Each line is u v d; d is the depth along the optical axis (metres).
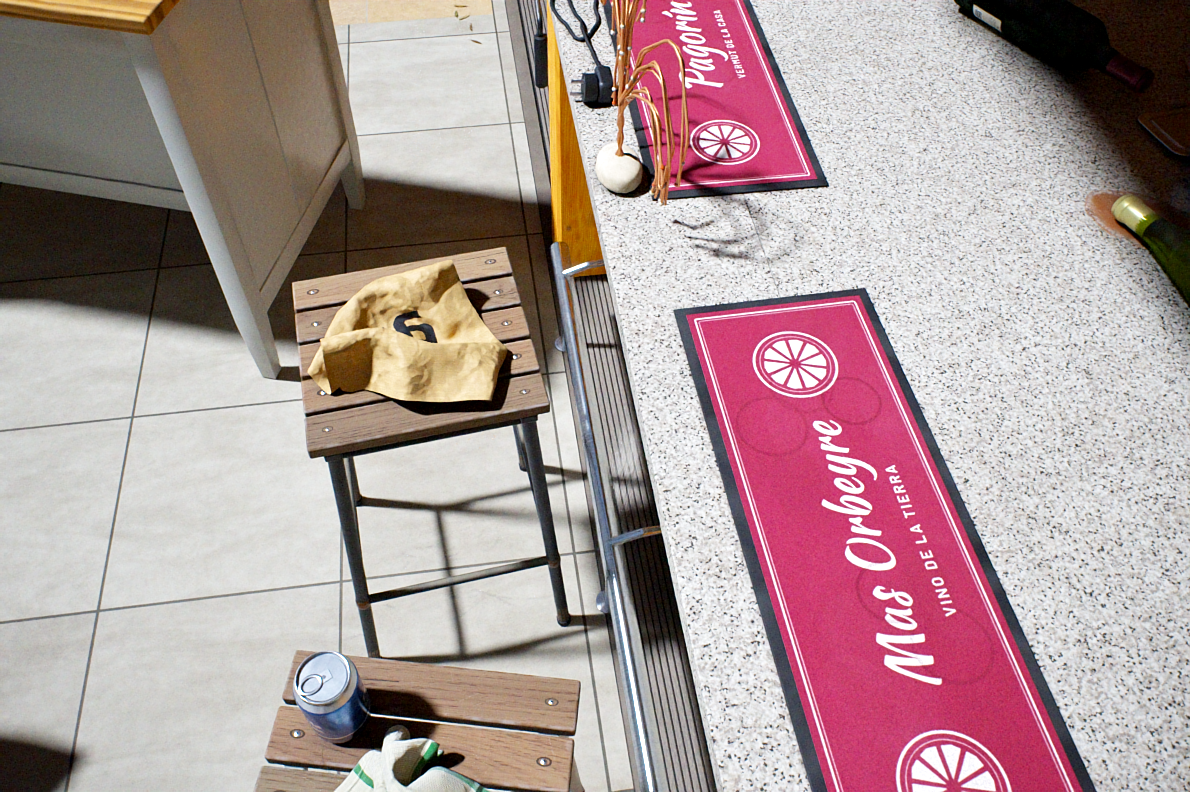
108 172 2.255
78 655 1.812
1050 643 0.857
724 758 0.795
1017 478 0.962
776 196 1.216
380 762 1.039
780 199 1.212
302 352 1.419
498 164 2.679
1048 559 0.908
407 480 2.051
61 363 2.241
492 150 2.716
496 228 2.523
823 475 0.958
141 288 2.386
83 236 2.498
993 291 1.118
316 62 2.145
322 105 2.211
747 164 1.247
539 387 1.381
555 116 2.051
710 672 0.840
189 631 1.842
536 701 1.105
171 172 2.211
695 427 0.998
